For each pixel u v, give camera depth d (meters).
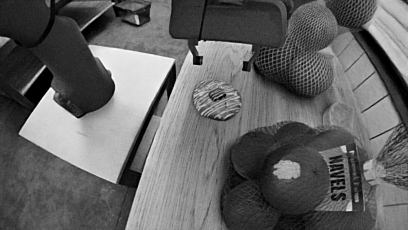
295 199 0.114
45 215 0.686
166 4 2.092
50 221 0.677
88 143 0.344
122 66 0.482
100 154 0.336
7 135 0.873
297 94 0.346
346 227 0.099
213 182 0.233
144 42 1.564
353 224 0.098
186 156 0.249
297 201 0.110
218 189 0.228
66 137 0.342
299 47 0.266
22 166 0.794
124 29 1.674
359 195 0.095
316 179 0.112
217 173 0.240
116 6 1.551
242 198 0.166
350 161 0.114
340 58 0.519
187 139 0.263
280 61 0.302
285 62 0.281
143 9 1.582
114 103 0.409
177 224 0.197
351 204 0.097
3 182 0.699
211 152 0.256
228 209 0.170
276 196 0.125
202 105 0.285
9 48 0.670
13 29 0.135
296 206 0.110
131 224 0.188
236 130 0.281
